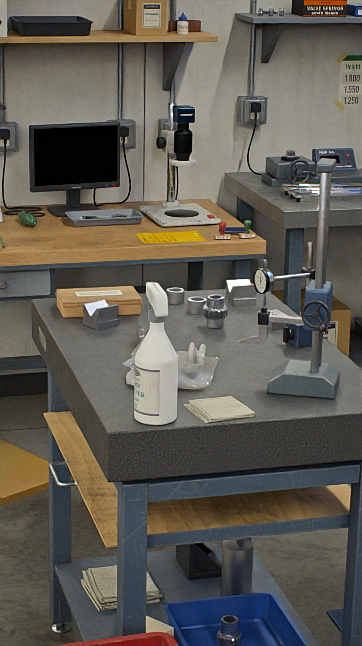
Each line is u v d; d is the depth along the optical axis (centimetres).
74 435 323.4
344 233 545.0
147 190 518.3
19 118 497.6
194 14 503.3
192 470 259.4
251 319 323.6
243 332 313.6
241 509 285.6
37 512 428.1
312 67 521.2
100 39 469.5
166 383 254.4
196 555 342.9
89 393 272.6
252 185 499.0
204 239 459.1
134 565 265.0
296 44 516.9
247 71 515.0
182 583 342.4
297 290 471.7
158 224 479.5
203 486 264.4
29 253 438.6
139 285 528.6
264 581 344.2
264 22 488.2
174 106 476.0
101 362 291.2
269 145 525.9
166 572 347.9
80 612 327.3
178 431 256.3
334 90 526.3
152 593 331.7
